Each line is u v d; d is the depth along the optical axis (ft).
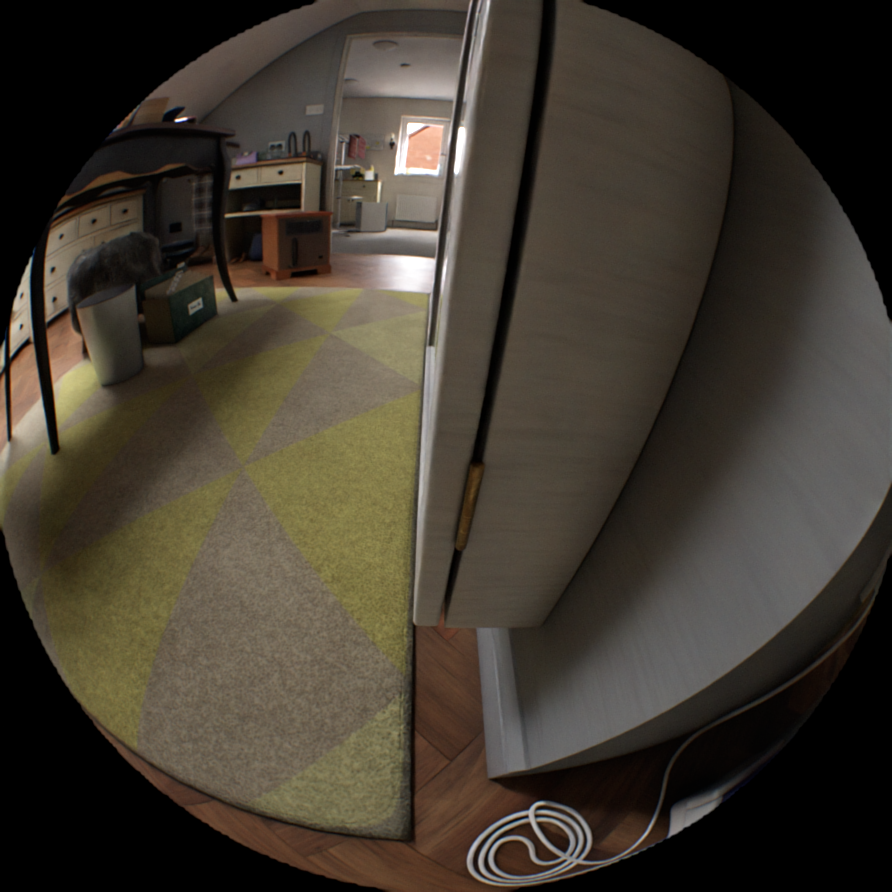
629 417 0.519
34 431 1.974
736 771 0.624
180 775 0.683
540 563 0.721
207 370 3.135
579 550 0.703
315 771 0.914
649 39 0.188
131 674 0.970
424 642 1.454
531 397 0.496
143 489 1.836
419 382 3.312
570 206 0.352
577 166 0.324
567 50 0.234
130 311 2.637
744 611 0.300
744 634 0.289
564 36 0.220
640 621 0.498
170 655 1.124
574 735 0.605
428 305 5.405
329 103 6.536
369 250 10.017
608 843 0.661
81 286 2.655
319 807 0.791
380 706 1.178
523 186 1.277
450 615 0.838
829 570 0.196
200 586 1.442
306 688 1.184
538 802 0.883
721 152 0.286
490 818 0.842
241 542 1.700
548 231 0.370
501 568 0.725
